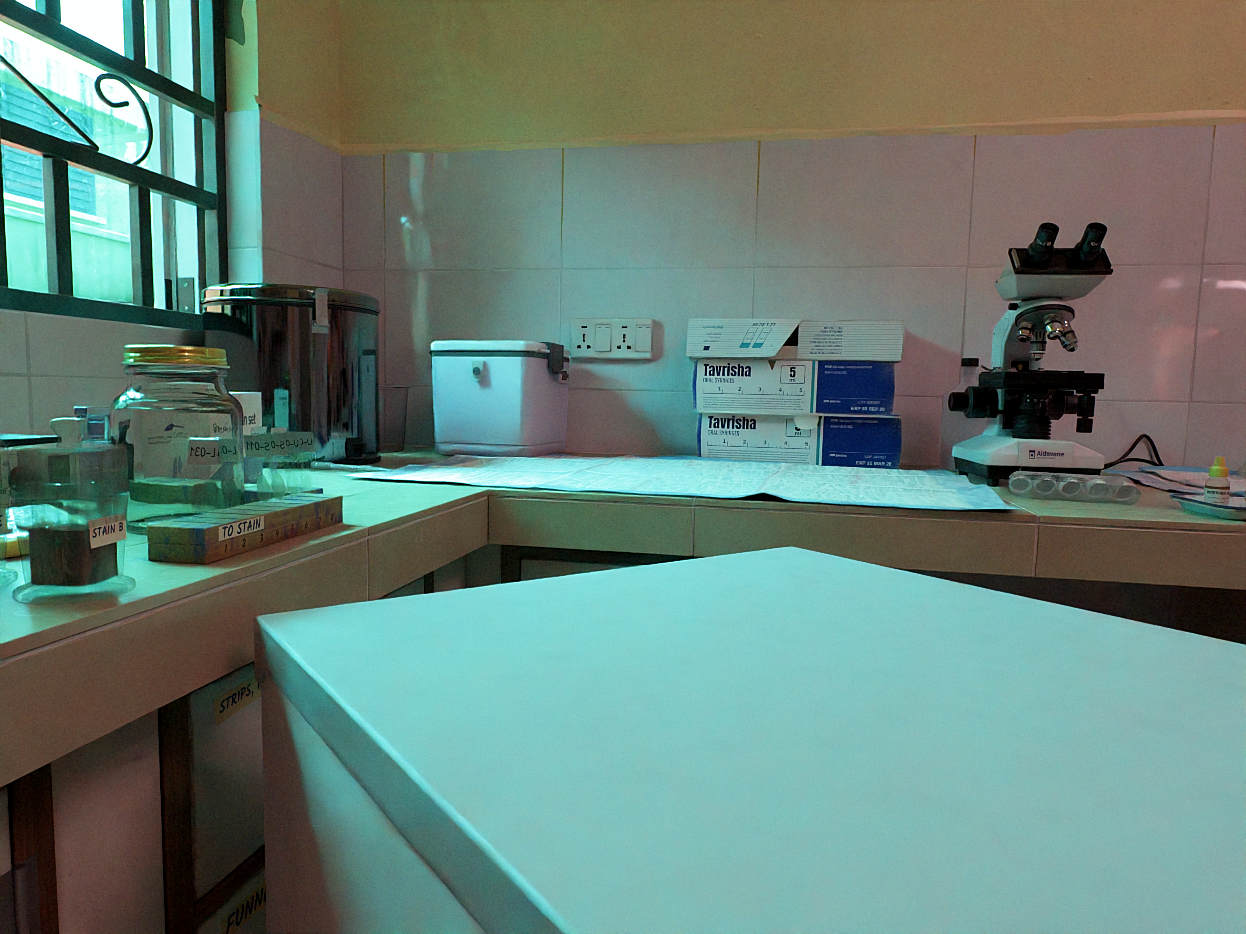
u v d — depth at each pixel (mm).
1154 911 266
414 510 894
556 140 1749
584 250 1751
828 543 1021
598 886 273
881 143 1615
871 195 1627
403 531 858
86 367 1189
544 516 1091
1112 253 1553
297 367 1299
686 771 358
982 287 1603
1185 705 449
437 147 1789
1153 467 1488
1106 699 456
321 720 457
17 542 612
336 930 460
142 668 510
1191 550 941
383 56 1809
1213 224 1515
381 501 959
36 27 1174
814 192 1648
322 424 1326
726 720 415
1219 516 974
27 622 452
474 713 416
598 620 590
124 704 497
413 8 1787
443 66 1783
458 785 340
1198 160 1511
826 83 1634
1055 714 432
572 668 487
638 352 1736
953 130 1585
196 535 603
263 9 1563
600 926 253
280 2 1615
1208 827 320
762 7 1645
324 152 1768
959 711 433
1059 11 1542
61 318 1145
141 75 1365
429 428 1859
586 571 1139
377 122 1827
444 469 1303
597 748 379
